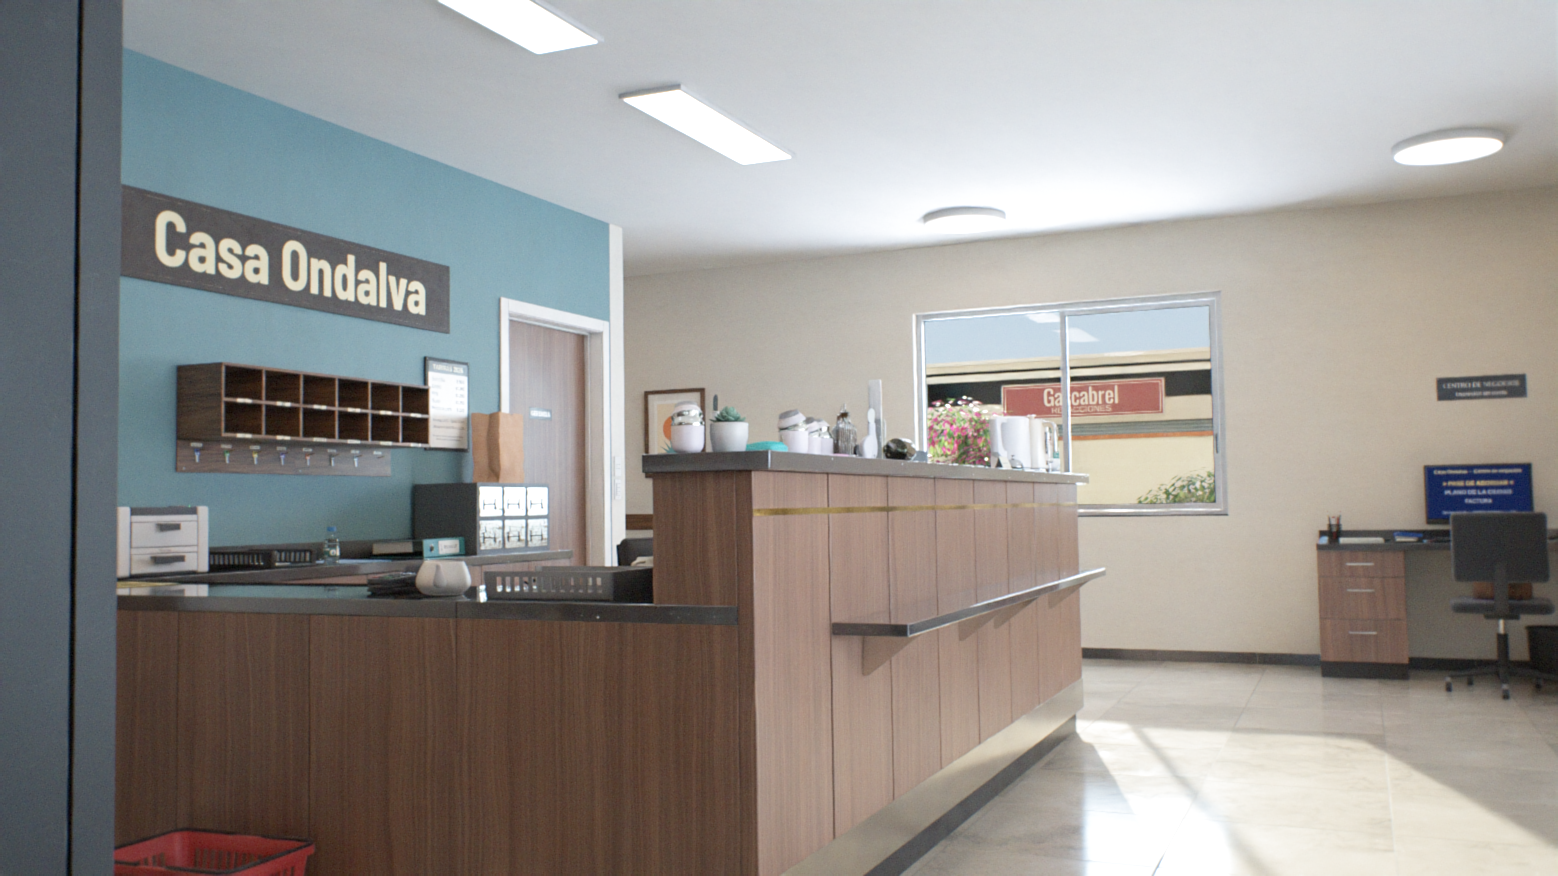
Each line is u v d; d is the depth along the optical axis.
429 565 3.160
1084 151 6.537
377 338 6.078
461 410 6.600
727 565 2.712
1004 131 6.162
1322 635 7.257
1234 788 4.540
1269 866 3.573
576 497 7.776
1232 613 8.011
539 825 2.872
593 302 7.818
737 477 2.717
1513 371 7.450
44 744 1.054
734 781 2.685
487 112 5.741
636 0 4.500
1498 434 7.467
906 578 3.588
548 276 7.390
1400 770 4.794
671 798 2.742
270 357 5.474
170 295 5.022
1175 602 8.150
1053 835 3.940
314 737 3.142
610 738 2.809
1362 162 6.838
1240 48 5.076
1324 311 7.871
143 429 4.888
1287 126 6.153
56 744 1.063
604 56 5.053
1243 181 7.208
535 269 7.275
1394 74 5.418
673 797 2.741
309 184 5.715
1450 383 7.575
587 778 2.828
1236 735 5.554
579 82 5.357
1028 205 7.709
